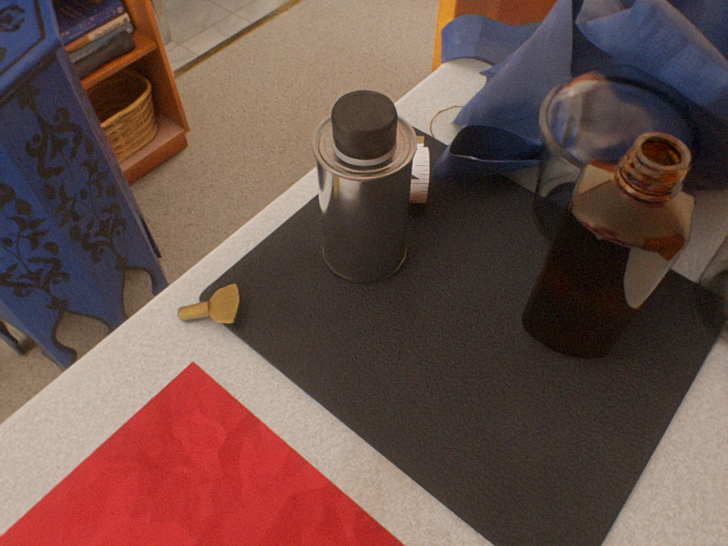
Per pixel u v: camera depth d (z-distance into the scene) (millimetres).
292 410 356
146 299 1437
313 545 312
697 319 389
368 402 354
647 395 358
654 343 378
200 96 1868
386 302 394
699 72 303
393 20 2111
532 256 417
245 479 332
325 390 359
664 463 339
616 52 330
